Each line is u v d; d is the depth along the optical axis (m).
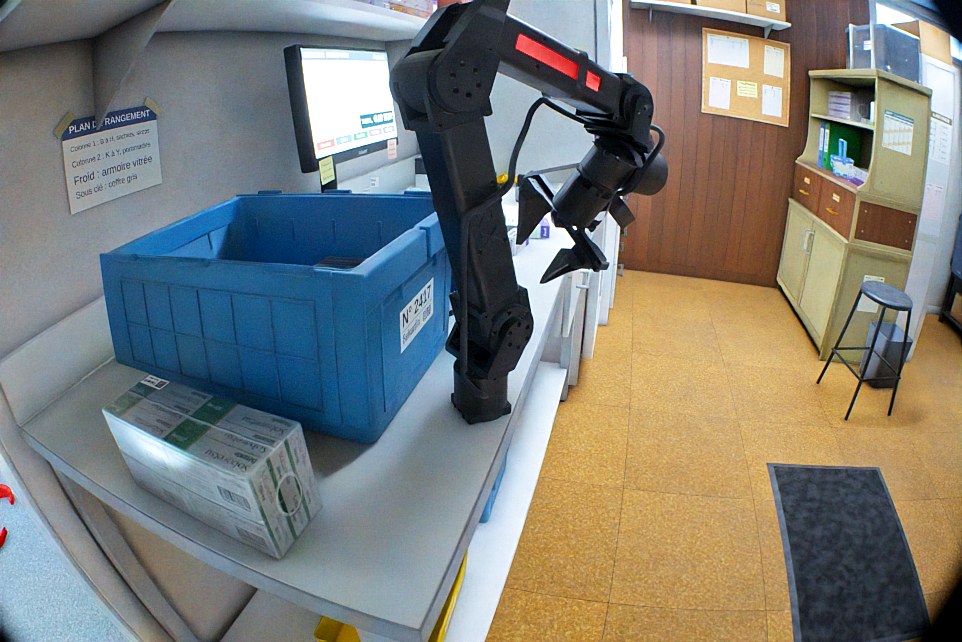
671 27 2.760
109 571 0.657
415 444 0.532
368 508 0.445
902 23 1.623
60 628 0.921
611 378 2.303
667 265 3.480
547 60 0.444
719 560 1.301
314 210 0.726
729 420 1.949
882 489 1.393
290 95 0.892
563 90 0.473
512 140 1.844
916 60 1.495
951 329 2.543
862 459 1.582
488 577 1.162
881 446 1.624
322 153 0.966
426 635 0.339
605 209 0.630
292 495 0.397
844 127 2.401
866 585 1.035
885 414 1.817
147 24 0.499
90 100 0.576
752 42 2.599
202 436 0.378
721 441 1.831
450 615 1.005
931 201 1.820
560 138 1.787
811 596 1.076
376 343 0.490
